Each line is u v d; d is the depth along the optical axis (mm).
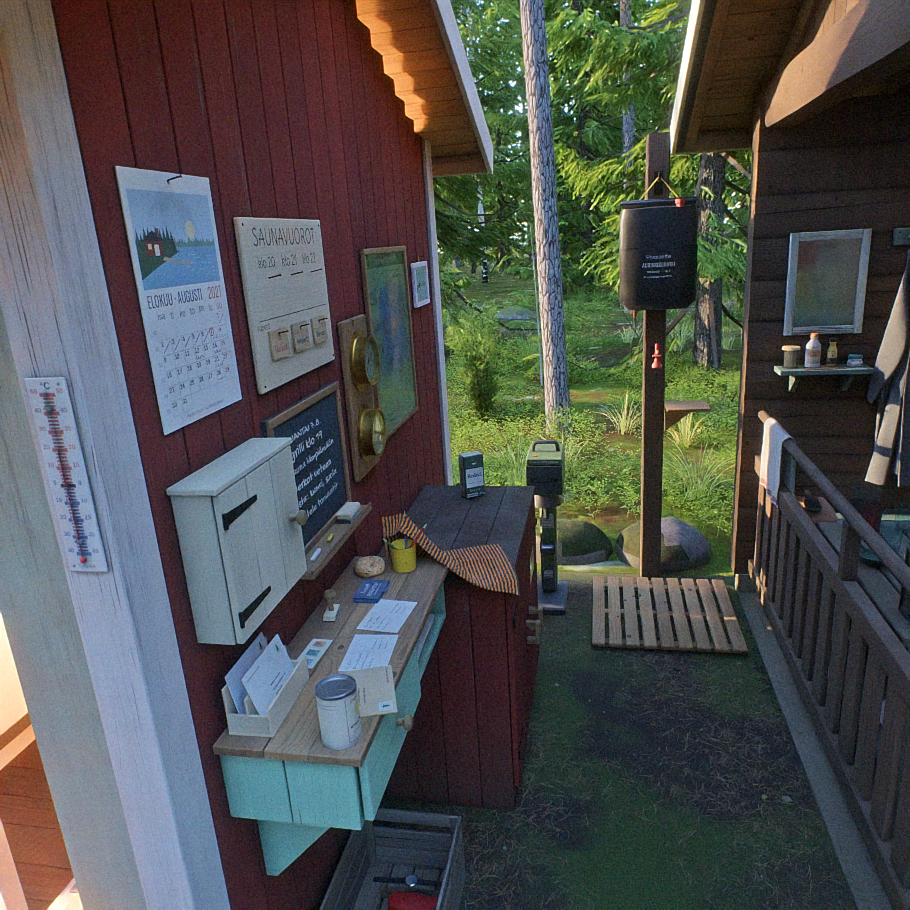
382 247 2349
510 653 2153
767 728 2632
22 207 936
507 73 10012
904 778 1757
